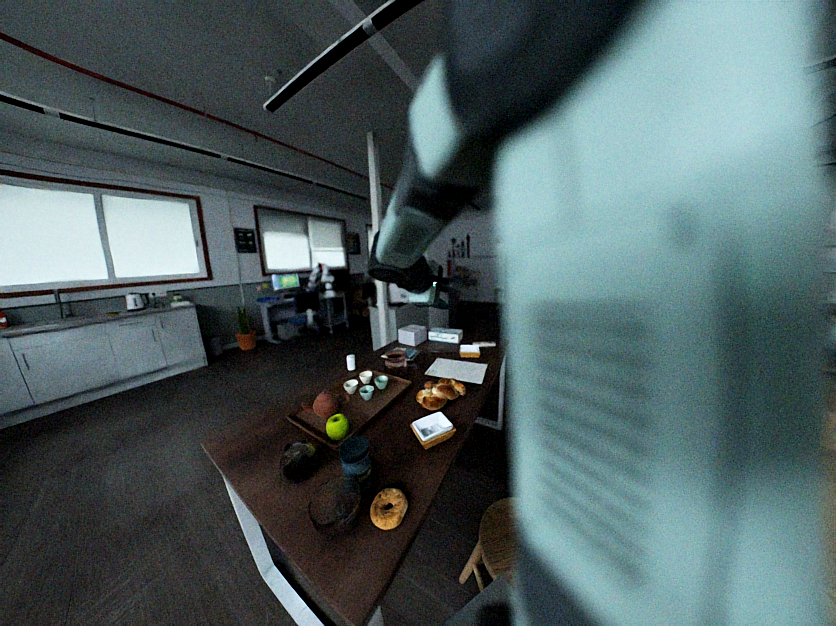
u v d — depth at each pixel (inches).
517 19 2.05
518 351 3.11
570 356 2.39
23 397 64.04
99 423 66.74
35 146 72.13
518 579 3.47
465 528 40.09
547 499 2.79
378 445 26.93
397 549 16.18
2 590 28.68
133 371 89.83
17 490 42.64
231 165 118.07
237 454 25.30
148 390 89.36
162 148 92.74
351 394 37.96
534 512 3.01
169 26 43.71
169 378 100.68
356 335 162.51
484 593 15.16
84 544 33.85
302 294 138.36
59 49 44.34
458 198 6.92
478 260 274.48
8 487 43.28
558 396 2.57
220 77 60.60
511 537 25.11
